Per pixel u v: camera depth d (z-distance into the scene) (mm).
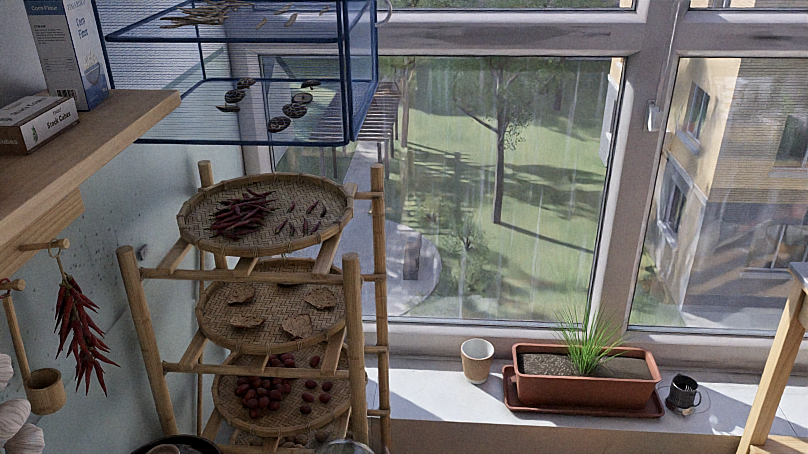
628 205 1799
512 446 1887
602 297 1950
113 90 915
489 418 1866
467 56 1668
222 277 1146
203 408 1582
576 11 1592
